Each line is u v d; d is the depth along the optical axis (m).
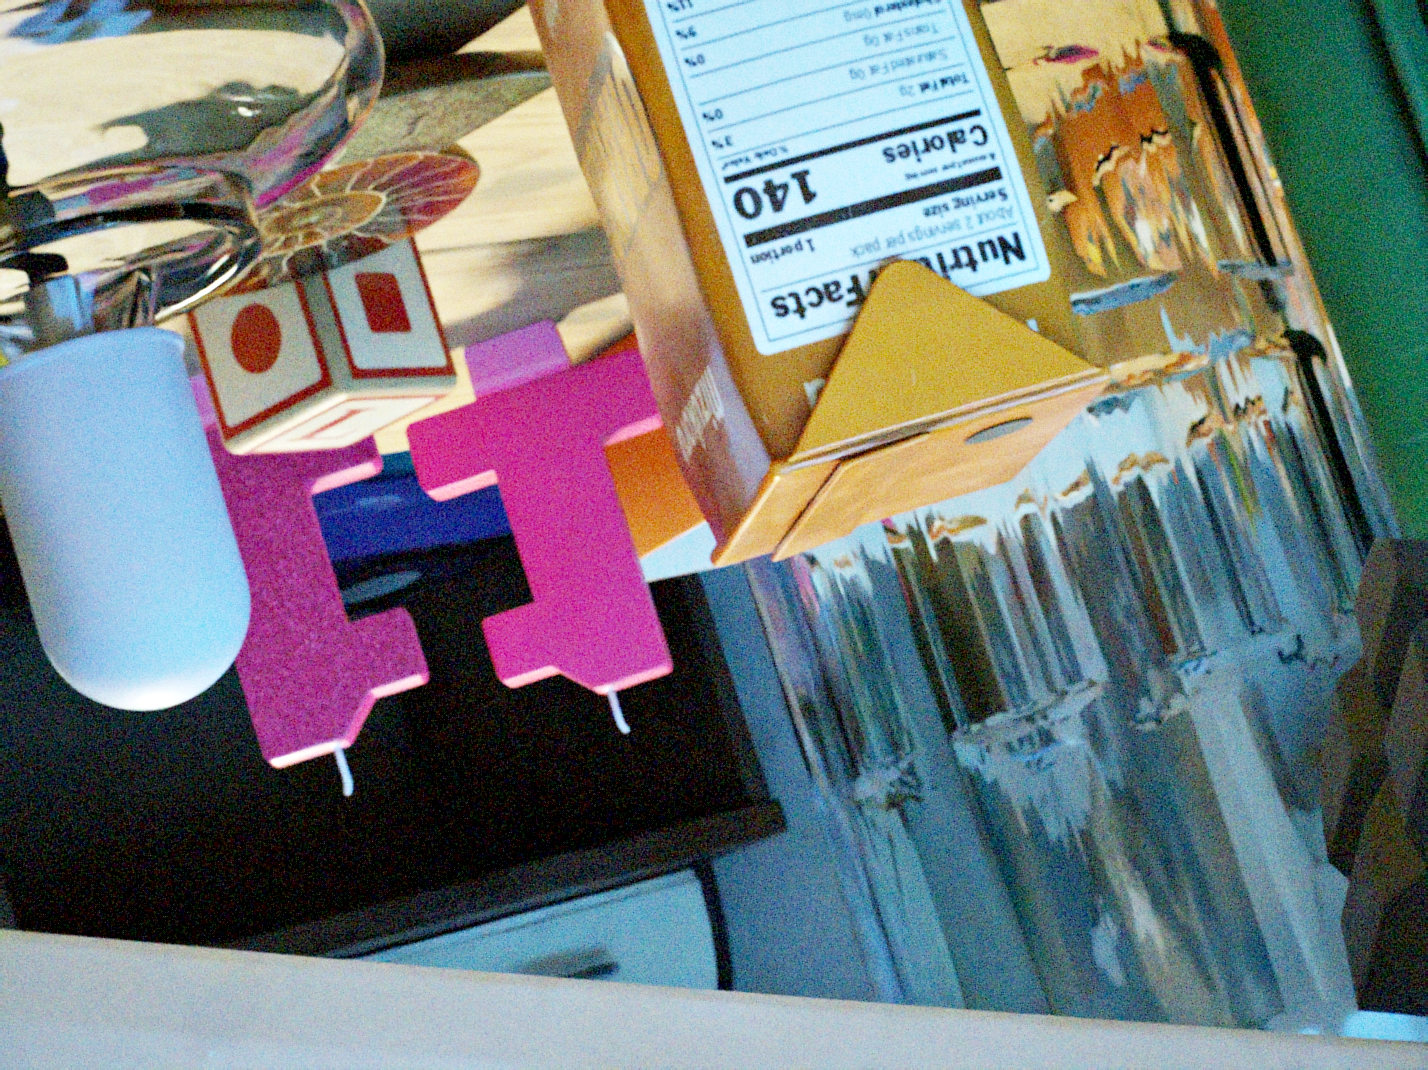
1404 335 0.394
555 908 2.015
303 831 2.260
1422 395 0.393
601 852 1.973
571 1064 0.110
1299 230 0.407
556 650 0.730
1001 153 0.316
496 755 2.260
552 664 0.730
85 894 2.149
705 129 0.313
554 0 0.339
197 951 0.115
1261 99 0.407
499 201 0.637
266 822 2.245
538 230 0.667
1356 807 0.163
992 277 0.314
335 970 0.115
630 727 2.143
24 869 2.129
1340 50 0.397
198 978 0.113
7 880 2.120
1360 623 0.163
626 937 2.036
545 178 0.632
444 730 2.303
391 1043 0.111
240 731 2.256
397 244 0.624
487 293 0.703
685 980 2.061
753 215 0.311
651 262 0.329
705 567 0.839
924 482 0.337
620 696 2.146
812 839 2.095
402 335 0.616
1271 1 0.402
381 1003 0.113
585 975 1.966
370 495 2.036
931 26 0.317
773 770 2.115
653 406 0.735
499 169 0.616
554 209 0.655
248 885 2.222
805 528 0.336
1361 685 0.165
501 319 0.729
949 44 0.317
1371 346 0.399
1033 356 0.311
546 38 0.351
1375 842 0.157
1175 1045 0.115
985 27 0.320
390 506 2.043
